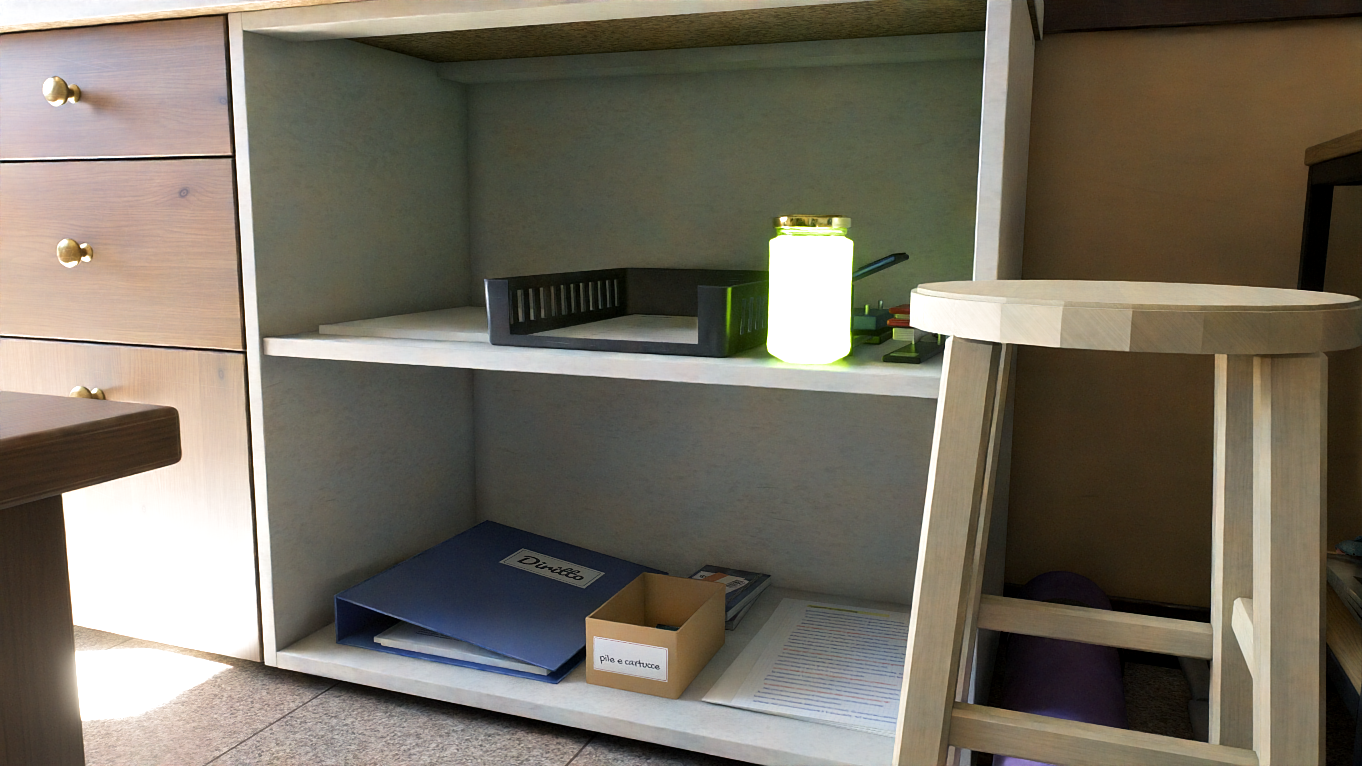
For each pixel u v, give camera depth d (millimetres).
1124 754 565
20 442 341
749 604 1235
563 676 1042
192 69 1034
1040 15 1042
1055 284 692
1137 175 1120
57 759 394
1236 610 691
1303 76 1052
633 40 1144
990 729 591
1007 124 784
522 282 1060
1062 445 1187
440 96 1322
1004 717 589
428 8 928
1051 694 858
